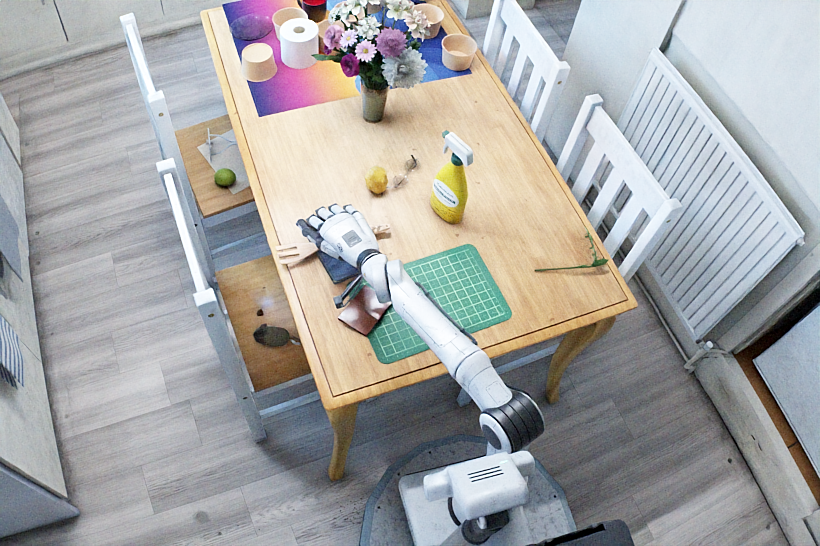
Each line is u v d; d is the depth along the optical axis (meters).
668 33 2.045
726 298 2.065
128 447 2.113
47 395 2.165
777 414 2.190
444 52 2.061
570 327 1.668
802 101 1.638
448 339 1.311
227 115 2.301
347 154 1.876
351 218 1.554
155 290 2.424
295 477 2.131
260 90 1.976
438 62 2.113
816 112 1.605
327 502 2.100
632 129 2.269
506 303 1.676
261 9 2.181
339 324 1.604
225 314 2.167
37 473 1.672
